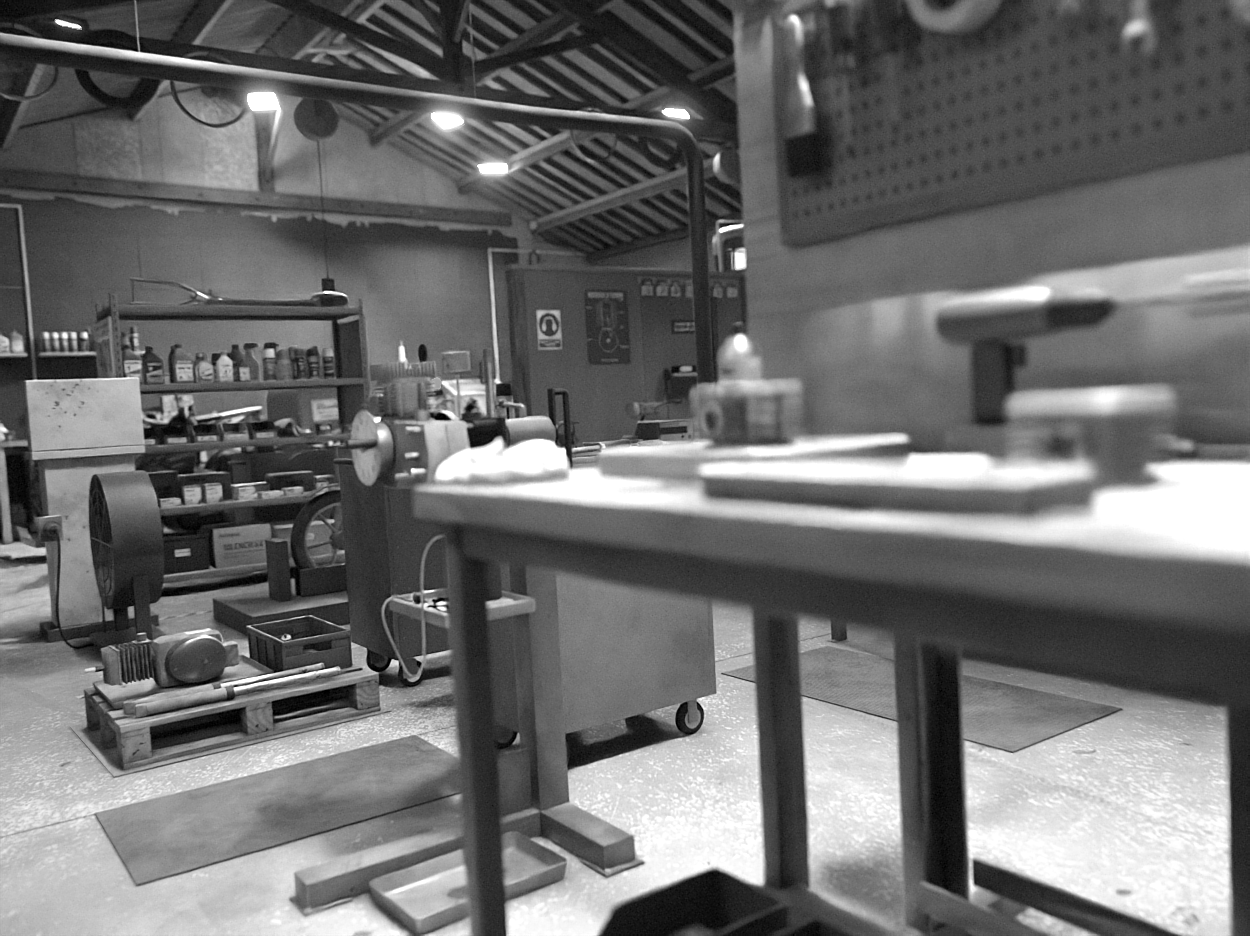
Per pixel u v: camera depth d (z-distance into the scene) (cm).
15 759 323.4
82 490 511.3
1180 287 104.0
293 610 492.4
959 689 184.1
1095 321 109.7
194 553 630.8
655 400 872.0
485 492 120.0
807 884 174.2
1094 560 59.6
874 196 144.3
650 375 868.5
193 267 1140.1
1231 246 108.8
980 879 185.5
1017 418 89.5
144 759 309.8
